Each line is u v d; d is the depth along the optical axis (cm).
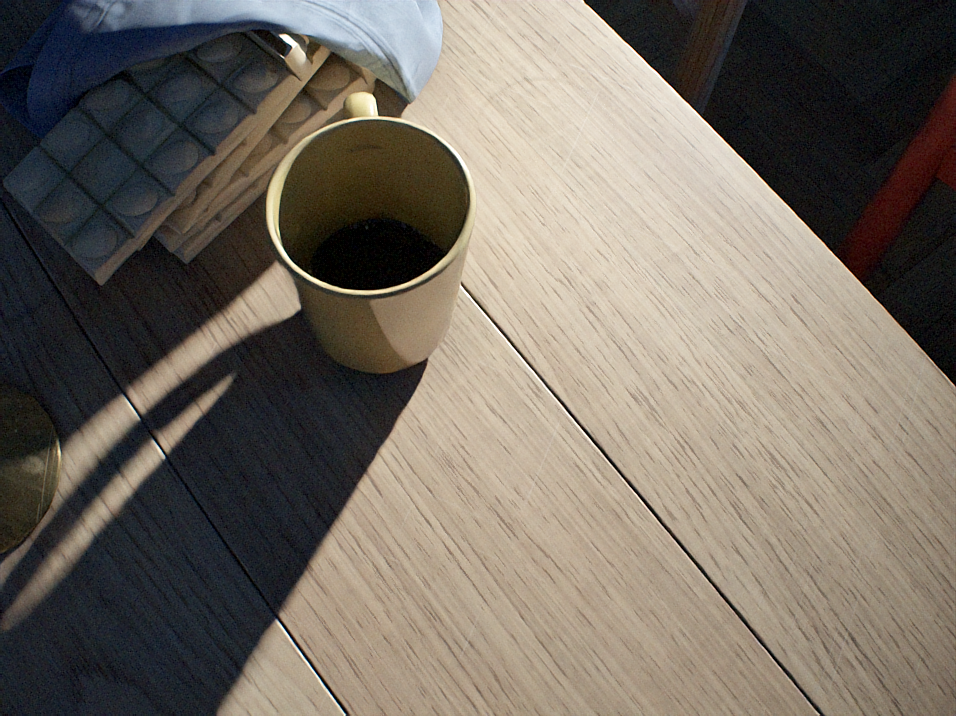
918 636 52.7
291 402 56.9
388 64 58.1
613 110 63.9
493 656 52.3
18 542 53.6
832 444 56.5
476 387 57.4
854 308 59.4
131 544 54.0
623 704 51.5
